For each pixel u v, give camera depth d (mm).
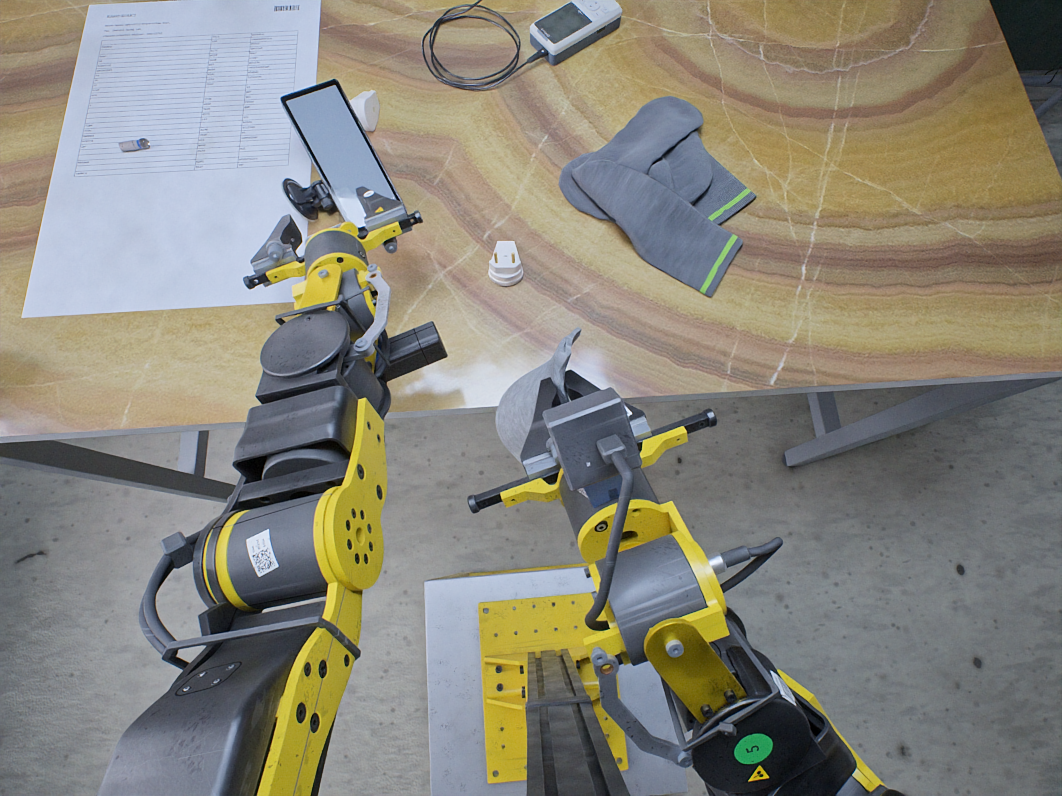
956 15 769
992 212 678
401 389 609
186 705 223
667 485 1368
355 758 1197
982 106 724
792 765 290
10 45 745
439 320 633
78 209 672
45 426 595
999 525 1344
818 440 1211
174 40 748
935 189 687
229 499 337
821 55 747
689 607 270
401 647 1260
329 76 732
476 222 670
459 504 1352
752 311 638
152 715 223
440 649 827
